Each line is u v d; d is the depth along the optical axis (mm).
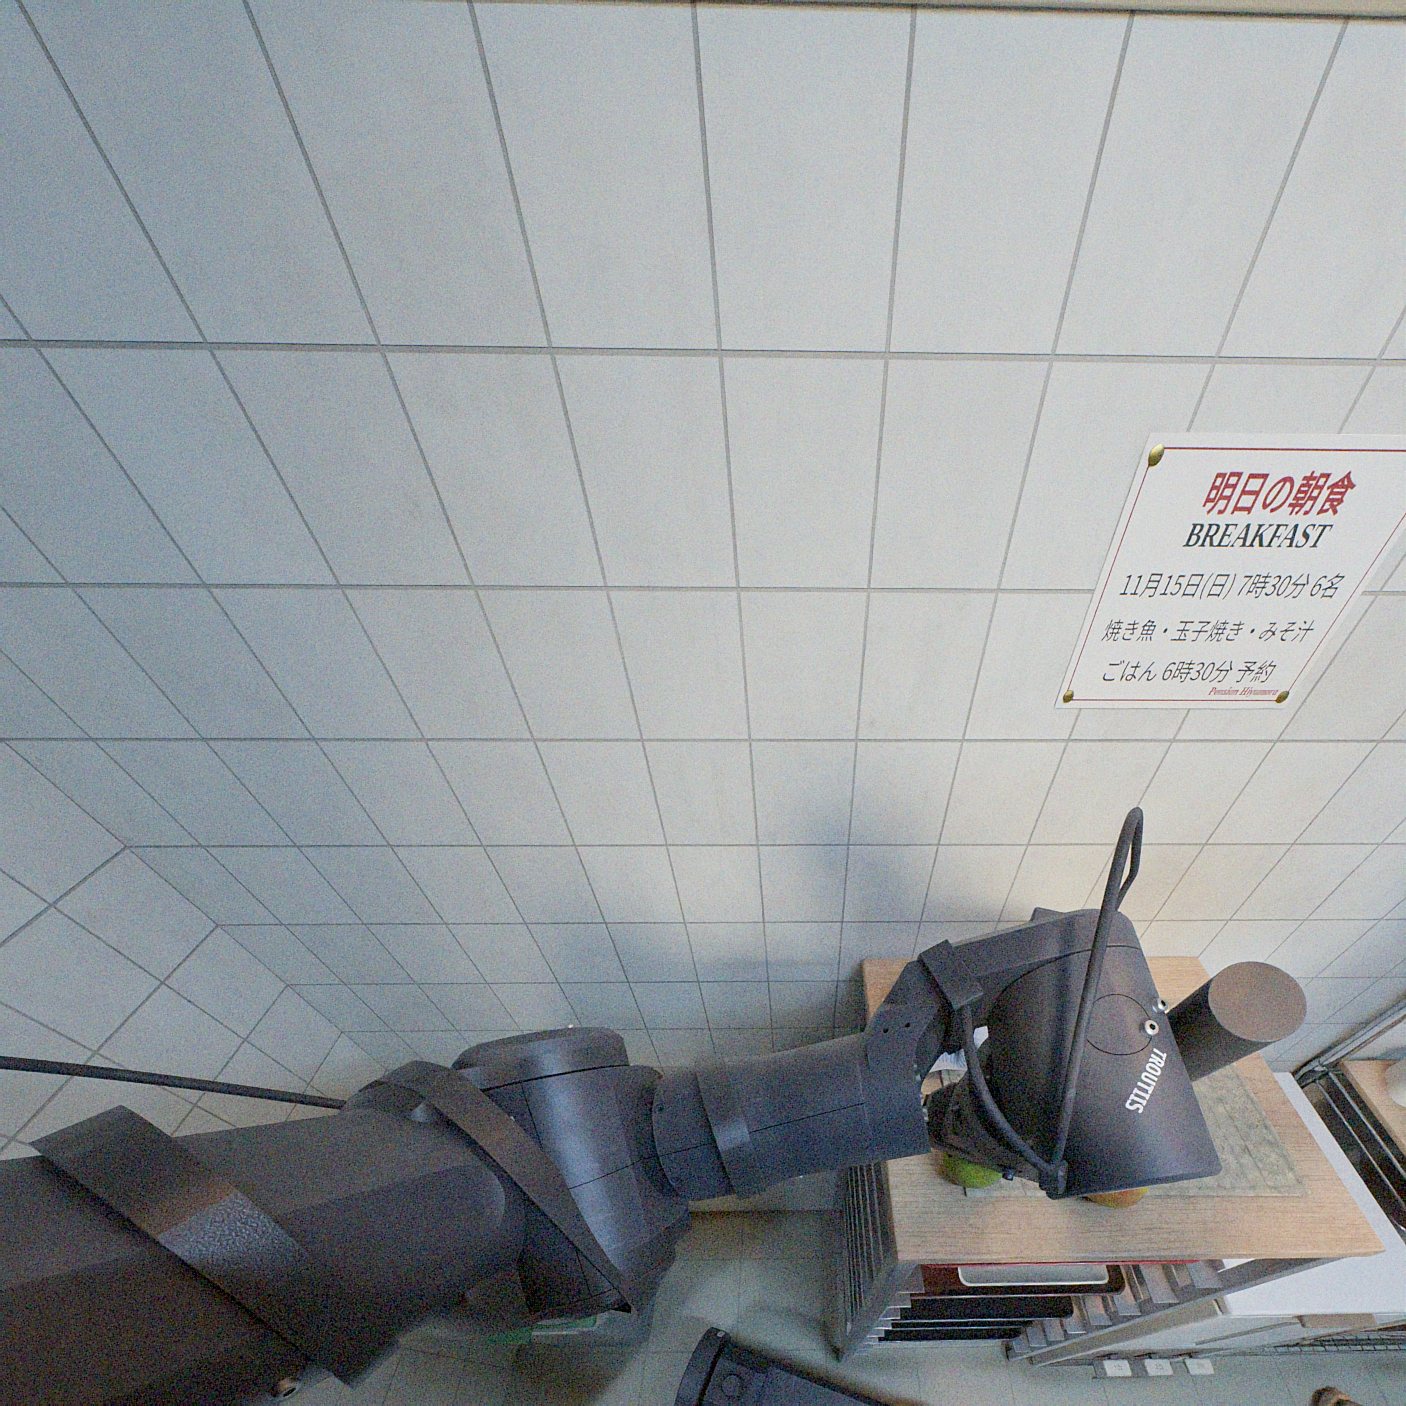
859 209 263
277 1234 135
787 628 400
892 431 321
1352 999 768
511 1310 212
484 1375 1132
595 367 300
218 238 266
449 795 500
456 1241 185
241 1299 129
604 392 307
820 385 307
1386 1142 914
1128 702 444
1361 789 510
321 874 567
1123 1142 189
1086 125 246
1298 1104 848
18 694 426
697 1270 1373
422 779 487
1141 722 458
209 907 600
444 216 262
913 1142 227
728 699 438
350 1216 156
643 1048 836
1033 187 259
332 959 668
